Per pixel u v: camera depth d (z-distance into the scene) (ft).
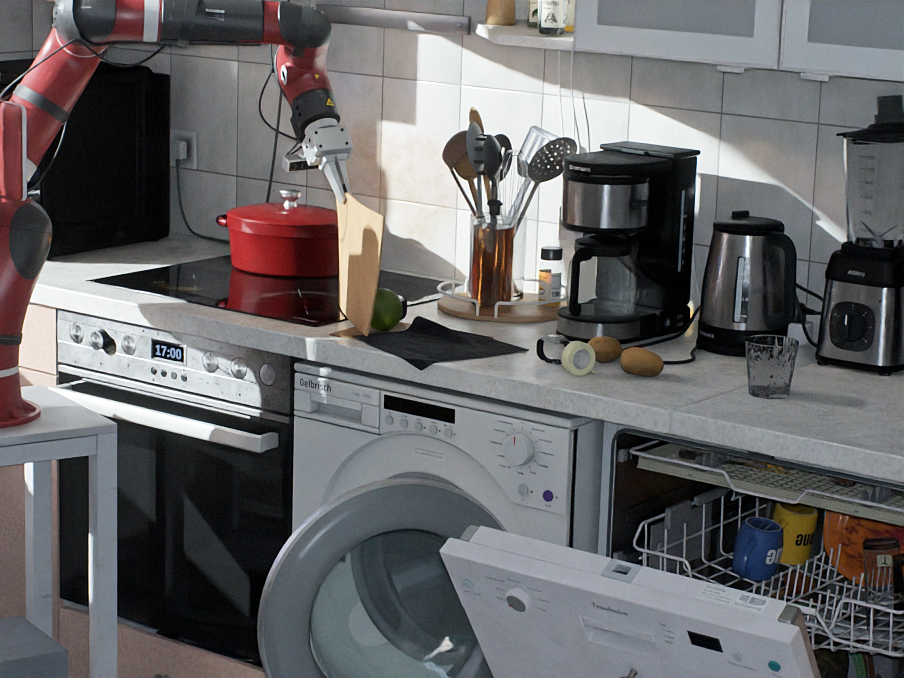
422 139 14.854
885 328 12.412
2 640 13.369
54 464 14.529
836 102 12.990
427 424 12.564
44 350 14.424
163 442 13.893
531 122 14.304
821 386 12.169
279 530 13.410
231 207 15.980
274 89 15.570
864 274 12.425
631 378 12.211
